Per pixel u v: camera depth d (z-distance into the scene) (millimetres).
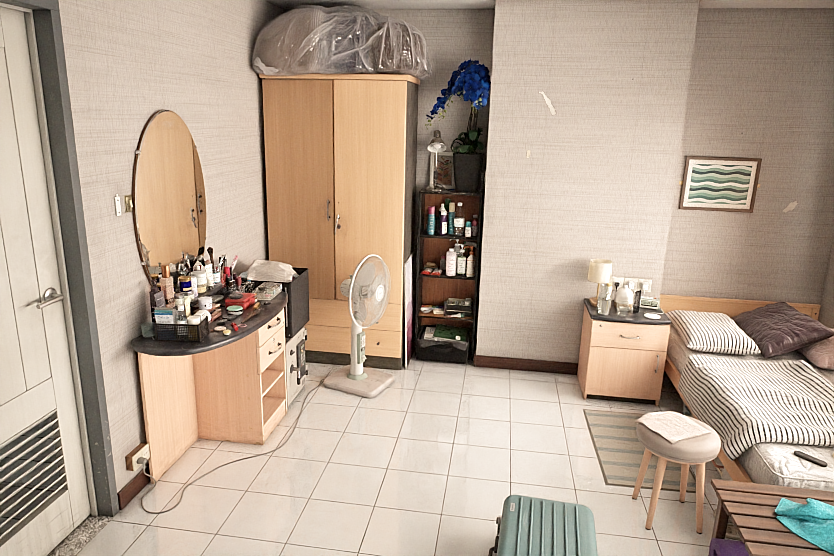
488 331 4131
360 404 3613
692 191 3995
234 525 2533
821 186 3874
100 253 2385
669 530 2566
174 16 2798
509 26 3620
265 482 2831
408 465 2996
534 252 3944
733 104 3832
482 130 3966
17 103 2046
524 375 4074
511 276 4008
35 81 2104
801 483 2300
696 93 3848
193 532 2485
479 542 2467
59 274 2288
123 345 2570
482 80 3750
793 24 3669
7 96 2010
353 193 3830
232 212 3529
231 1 3351
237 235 3616
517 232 3928
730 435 2656
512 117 3750
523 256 3962
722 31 3737
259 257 3968
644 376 3626
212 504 2664
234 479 2849
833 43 3662
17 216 2083
